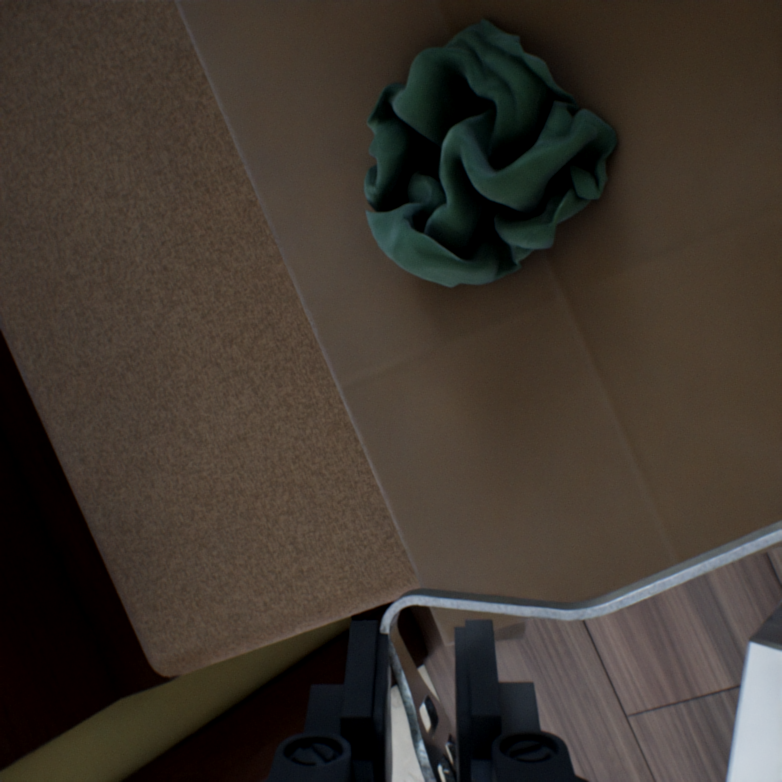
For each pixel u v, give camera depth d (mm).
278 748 244
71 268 1024
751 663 533
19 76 1010
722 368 498
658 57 486
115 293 1009
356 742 249
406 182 539
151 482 1030
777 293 483
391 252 510
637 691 1407
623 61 492
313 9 546
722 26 473
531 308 528
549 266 521
